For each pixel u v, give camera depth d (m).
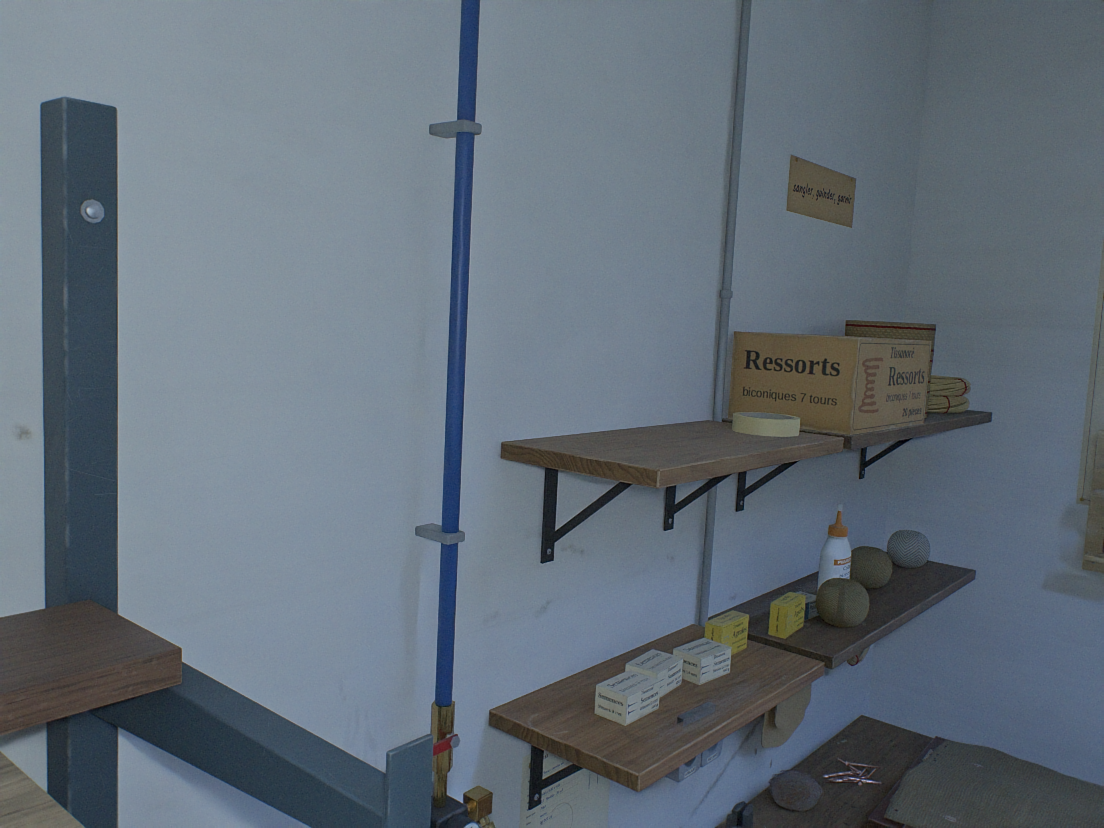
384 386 1.002
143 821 0.842
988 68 2.041
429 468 1.066
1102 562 1.889
